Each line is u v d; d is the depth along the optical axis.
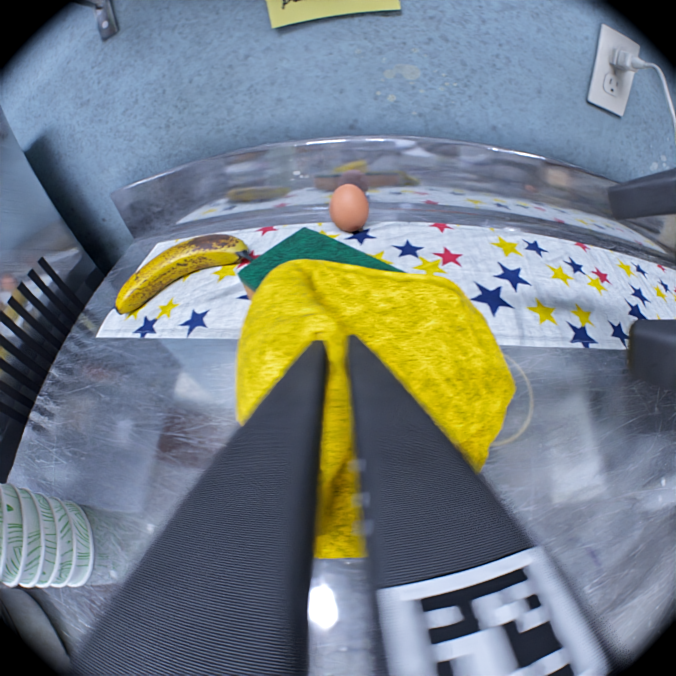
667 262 0.257
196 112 0.250
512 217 0.304
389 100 0.241
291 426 0.053
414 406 0.058
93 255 0.459
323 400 0.074
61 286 0.302
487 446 0.147
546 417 0.162
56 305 0.296
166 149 0.290
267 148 0.269
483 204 0.299
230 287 0.266
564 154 0.240
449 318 0.160
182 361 0.219
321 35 0.177
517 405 0.171
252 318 0.142
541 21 0.107
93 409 0.196
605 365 0.176
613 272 0.242
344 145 0.263
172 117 0.250
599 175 0.215
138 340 0.240
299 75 0.220
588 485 0.127
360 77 0.220
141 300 0.258
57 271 0.290
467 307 0.175
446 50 0.176
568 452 0.144
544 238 0.283
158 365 0.219
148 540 0.133
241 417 0.122
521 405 0.170
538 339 0.199
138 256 0.343
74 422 0.188
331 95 0.241
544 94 0.184
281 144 0.266
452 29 0.152
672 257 0.253
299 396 0.065
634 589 0.067
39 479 0.150
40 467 0.158
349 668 0.085
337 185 0.307
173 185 0.303
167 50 0.168
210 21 0.148
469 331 0.169
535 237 0.284
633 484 0.115
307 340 0.101
